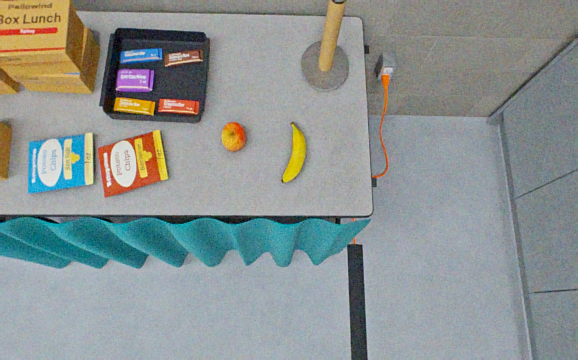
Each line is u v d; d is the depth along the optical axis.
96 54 1.208
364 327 1.778
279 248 1.342
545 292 1.592
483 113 2.022
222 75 1.229
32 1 1.046
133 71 1.186
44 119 1.169
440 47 1.513
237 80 1.227
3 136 1.116
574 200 1.438
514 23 1.387
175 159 1.157
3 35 1.018
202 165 1.156
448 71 1.665
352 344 1.758
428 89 1.801
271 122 1.198
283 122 1.200
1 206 1.101
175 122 1.185
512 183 1.922
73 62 1.066
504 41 1.480
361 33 1.287
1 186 1.115
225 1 1.280
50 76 1.100
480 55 1.561
